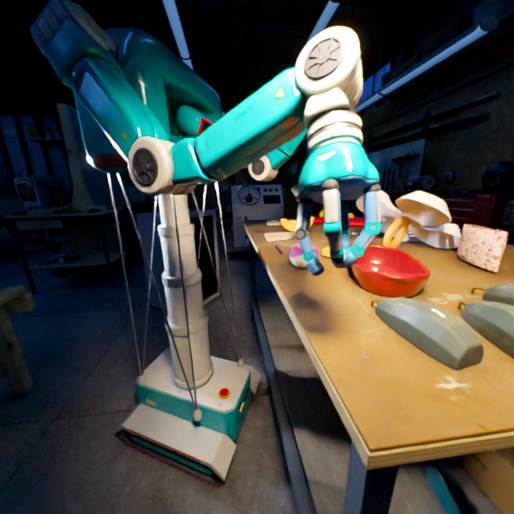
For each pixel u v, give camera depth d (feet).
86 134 1.808
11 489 2.553
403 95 11.089
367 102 10.805
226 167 1.089
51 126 19.130
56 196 19.849
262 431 3.095
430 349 0.902
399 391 0.758
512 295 1.213
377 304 1.213
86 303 6.918
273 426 3.157
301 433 2.415
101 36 1.344
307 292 1.508
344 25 10.333
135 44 1.505
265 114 0.879
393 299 1.112
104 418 3.336
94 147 1.814
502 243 1.662
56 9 1.188
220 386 2.916
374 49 12.992
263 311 4.880
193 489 2.510
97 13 9.262
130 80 1.540
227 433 2.668
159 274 6.009
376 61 13.320
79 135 8.477
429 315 0.930
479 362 0.864
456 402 0.714
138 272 9.539
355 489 0.929
